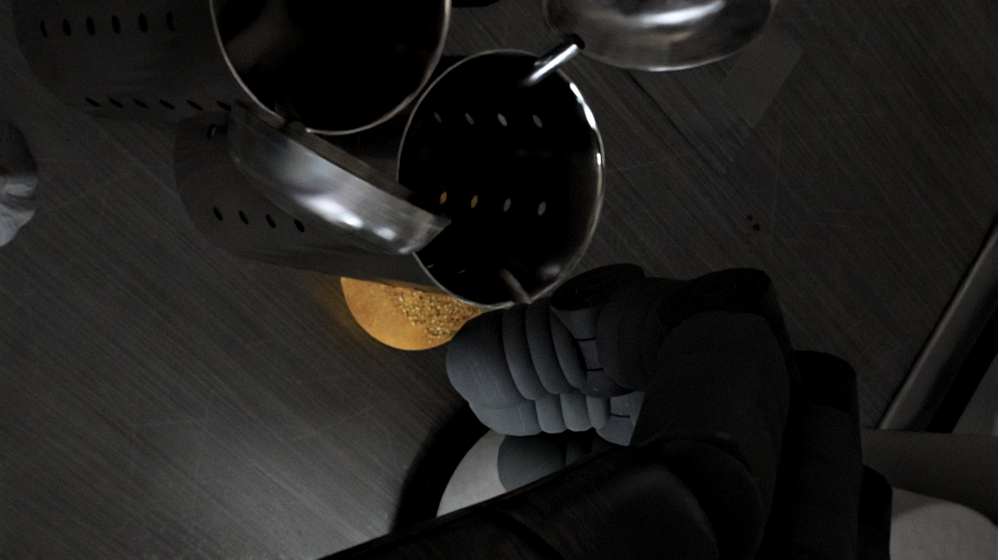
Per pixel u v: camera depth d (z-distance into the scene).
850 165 0.936
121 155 0.699
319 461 0.766
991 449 0.699
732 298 0.200
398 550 0.160
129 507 0.716
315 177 0.457
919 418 0.978
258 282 0.740
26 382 0.686
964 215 0.992
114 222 0.700
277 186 0.465
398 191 0.520
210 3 0.525
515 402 0.222
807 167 0.918
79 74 0.636
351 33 0.620
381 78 0.590
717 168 0.879
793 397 0.203
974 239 0.999
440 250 0.624
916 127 0.962
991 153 1.000
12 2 0.665
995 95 0.997
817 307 0.932
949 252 0.988
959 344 0.991
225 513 0.742
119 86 0.616
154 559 0.725
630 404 0.232
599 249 0.843
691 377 0.184
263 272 0.741
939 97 0.970
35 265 0.683
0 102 0.669
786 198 0.911
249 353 0.741
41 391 0.690
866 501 0.228
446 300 0.753
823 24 0.914
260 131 0.466
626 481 0.164
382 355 0.779
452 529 0.162
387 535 0.164
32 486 0.692
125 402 0.711
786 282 0.917
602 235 0.844
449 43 0.783
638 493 0.163
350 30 0.621
